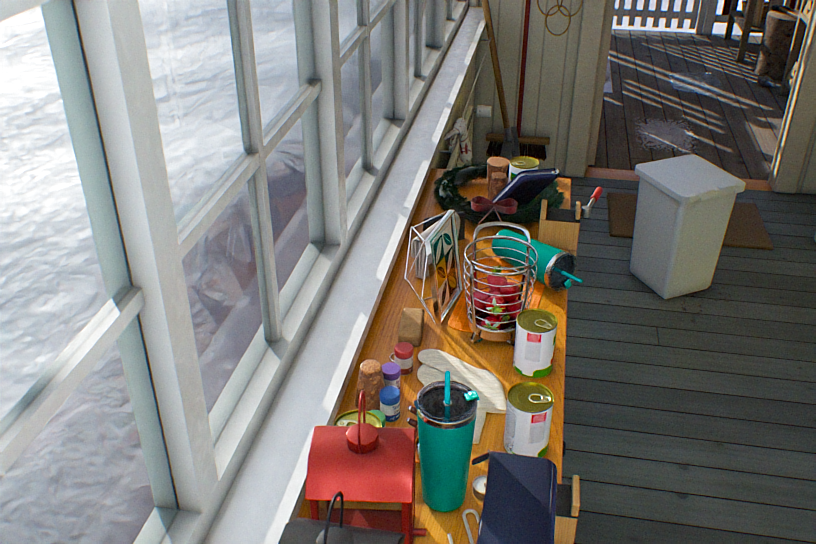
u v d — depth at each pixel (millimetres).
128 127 832
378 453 1076
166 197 926
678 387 2757
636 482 2387
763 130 4748
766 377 2806
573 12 3791
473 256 1622
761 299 3220
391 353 1598
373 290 1697
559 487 1195
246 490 1223
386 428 1117
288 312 1546
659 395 2722
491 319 1607
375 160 2153
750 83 5469
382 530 1007
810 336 3009
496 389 1493
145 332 972
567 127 4081
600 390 2743
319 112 1616
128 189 871
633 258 3339
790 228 3724
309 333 1566
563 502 1170
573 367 2849
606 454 2488
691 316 3119
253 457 1282
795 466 2444
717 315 3126
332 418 1386
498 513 1093
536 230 2029
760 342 2977
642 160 4376
